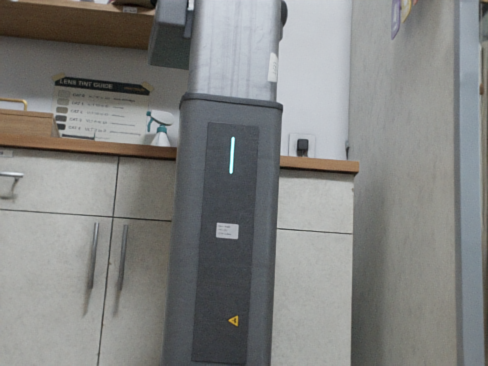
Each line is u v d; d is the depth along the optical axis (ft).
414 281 6.985
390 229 7.833
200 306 6.322
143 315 7.652
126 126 9.799
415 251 7.019
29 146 7.879
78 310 7.609
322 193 8.098
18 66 9.858
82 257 7.728
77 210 7.830
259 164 6.679
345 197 8.111
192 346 6.244
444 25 6.764
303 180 8.112
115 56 10.004
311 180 8.120
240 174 6.624
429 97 6.984
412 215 7.181
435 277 6.469
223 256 6.443
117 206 7.875
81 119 9.767
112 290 7.680
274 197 6.655
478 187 6.004
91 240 7.774
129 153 7.945
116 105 9.850
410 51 7.667
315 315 7.801
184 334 6.260
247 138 6.707
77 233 7.778
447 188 6.355
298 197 8.066
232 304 6.366
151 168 7.997
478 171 6.034
